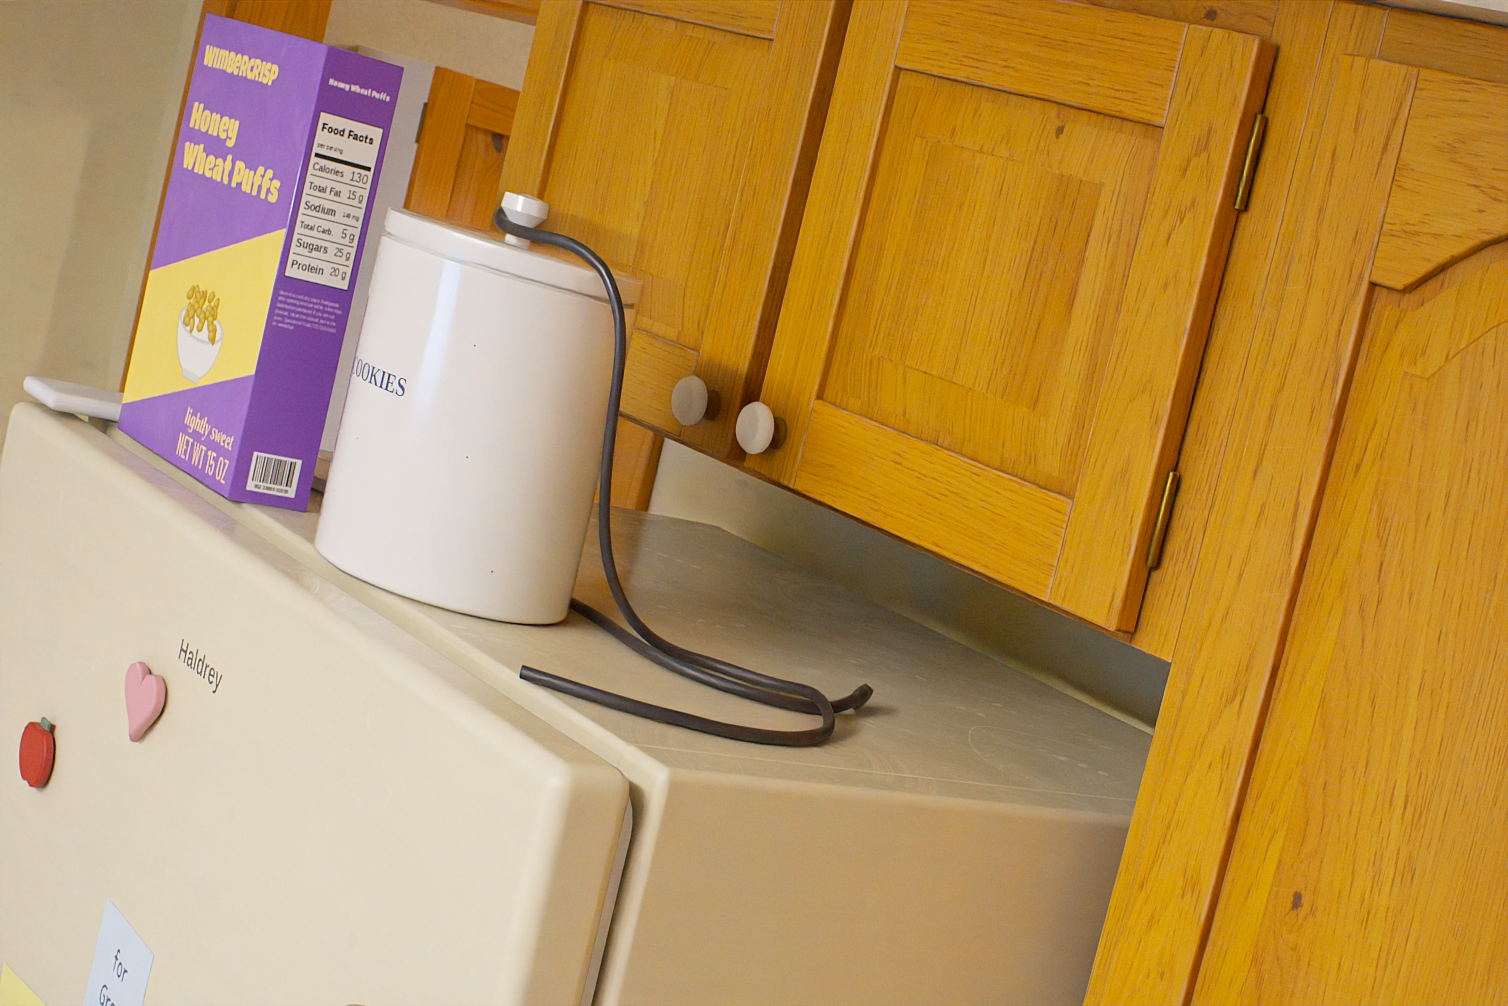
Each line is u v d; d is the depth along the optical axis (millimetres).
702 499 2262
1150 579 1431
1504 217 1246
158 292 1718
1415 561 1266
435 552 1456
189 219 1695
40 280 3189
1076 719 1751
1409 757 1255
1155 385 1418
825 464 1631
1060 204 1495
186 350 1674
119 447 1698
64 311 3219
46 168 3159
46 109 3141
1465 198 1266
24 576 1715
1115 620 1421
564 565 1504
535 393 1455
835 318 1644
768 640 1695
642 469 2312
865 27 1652
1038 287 1501
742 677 1516
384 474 1462
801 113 1693
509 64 3548
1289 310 1348
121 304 3266
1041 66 1519
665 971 1267
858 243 1641
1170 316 1415
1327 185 1338
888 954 1363
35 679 1680
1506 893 1200
